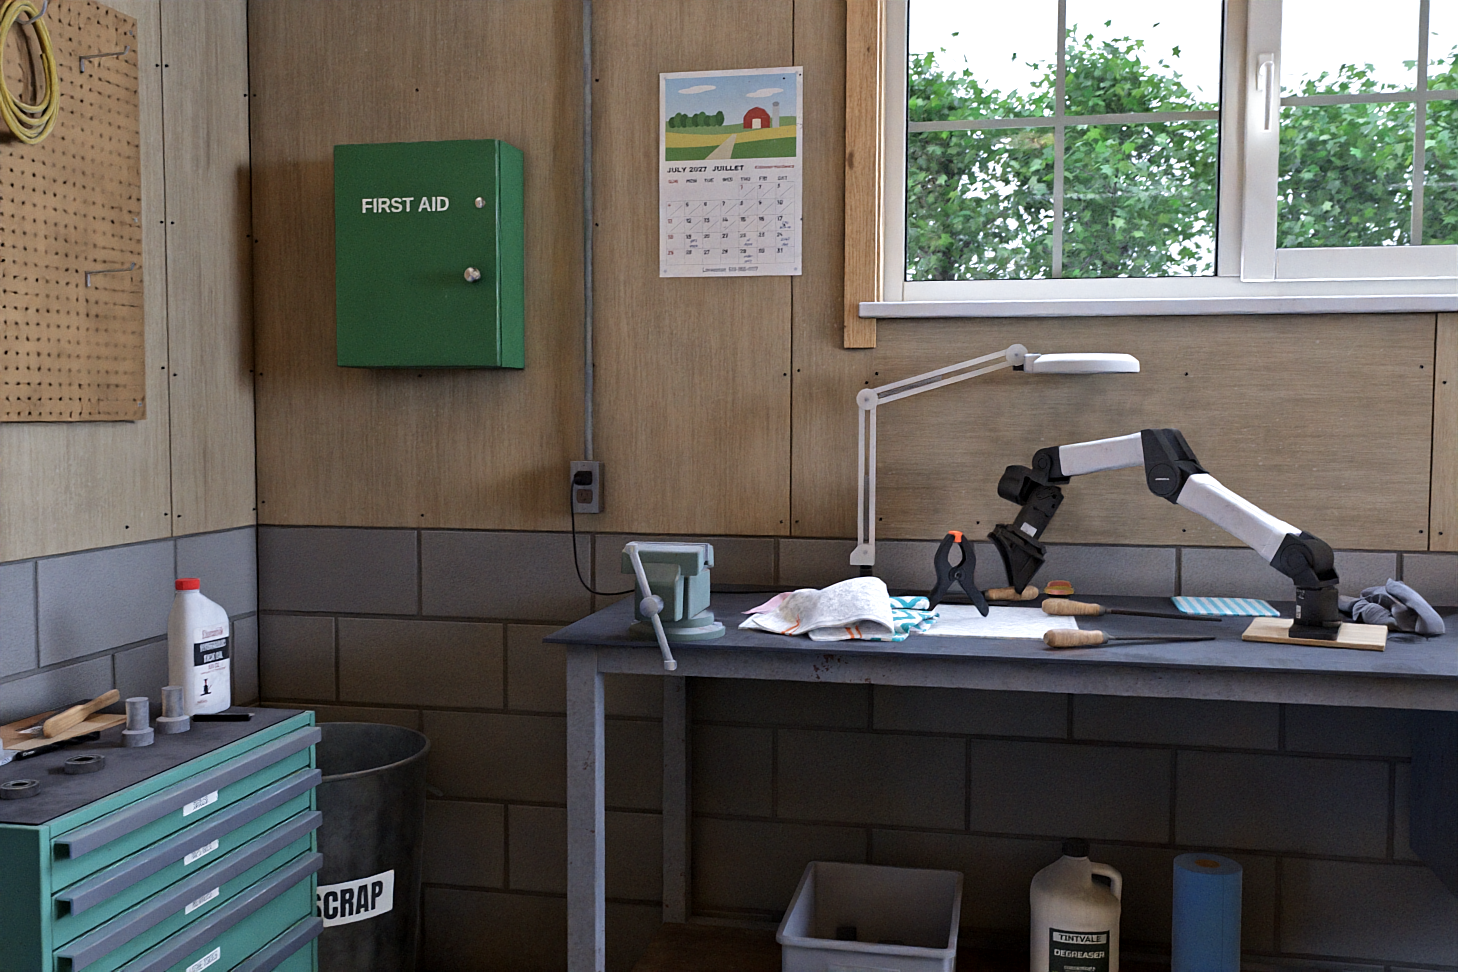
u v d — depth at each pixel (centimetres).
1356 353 255.8
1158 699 266.6
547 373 288.6
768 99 275.5
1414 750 248.5
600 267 284.9
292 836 225.1
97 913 181.4
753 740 283.9
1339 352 256.4
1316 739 261.1
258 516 304.3
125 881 182.9
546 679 292.6
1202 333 261.2
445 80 289.5
